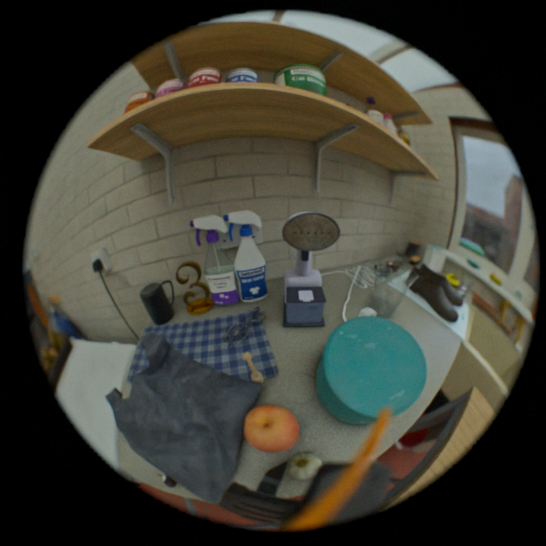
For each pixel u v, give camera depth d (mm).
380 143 261
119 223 271
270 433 99
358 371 158
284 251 528
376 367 156
